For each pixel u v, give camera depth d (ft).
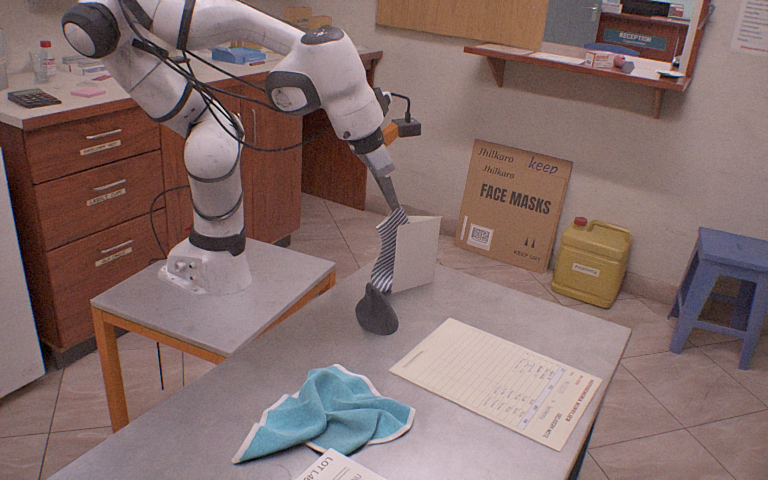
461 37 9.512
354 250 10.150
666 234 8.999
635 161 8.887
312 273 5.005
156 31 3.422
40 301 6.487
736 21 7.616
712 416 6.979
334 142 11.442
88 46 3.514
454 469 2.719
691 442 6.562
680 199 8.730
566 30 19.835
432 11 9.609
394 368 3.338
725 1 7.604
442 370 3.354
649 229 9.107
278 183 9.049
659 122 8.533
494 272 9.832
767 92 7.700
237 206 4.399
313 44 3.166
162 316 4.277
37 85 6.591
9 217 5.639
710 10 7.585
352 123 3.386
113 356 4.605
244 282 4.697
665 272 9.192
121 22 3.522
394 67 10.415
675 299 8.715
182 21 3.339
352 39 10.651
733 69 7.822
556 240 9.949
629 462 6.241
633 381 7.501
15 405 6.248
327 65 3.198
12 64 7.005
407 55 10.214
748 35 7.594
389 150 11.027
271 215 9.124
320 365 3.323
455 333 3.689
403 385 3.226
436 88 10.146
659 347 8.222
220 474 2.584
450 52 9.806
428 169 10.744
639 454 6.355
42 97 5.929
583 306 9.073
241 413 2.935
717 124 8.147
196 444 2.727
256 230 8.920
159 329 4.181
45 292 6.352
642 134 8.709
